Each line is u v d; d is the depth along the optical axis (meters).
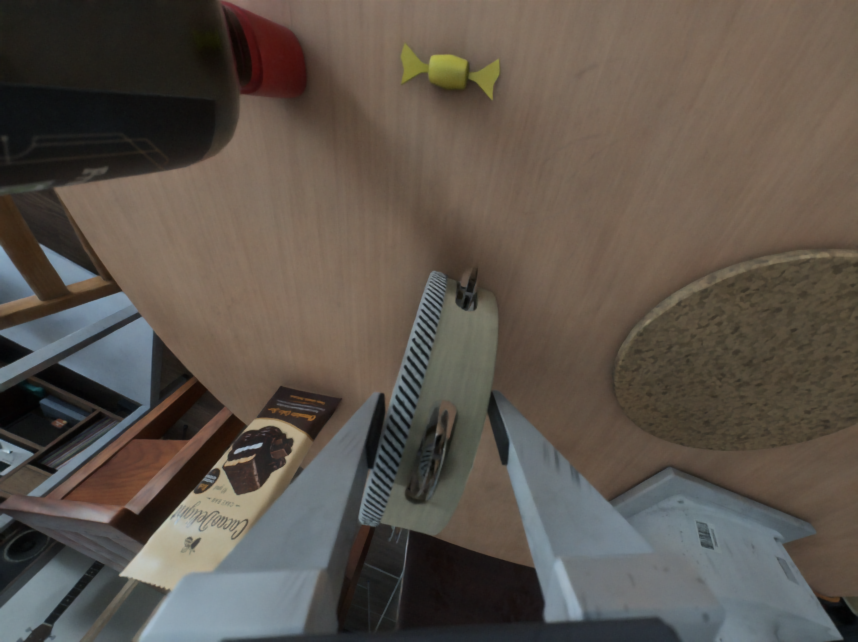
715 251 0.189
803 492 0.292
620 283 0.211
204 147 0.103
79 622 1.608
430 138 0.182
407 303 0.253
